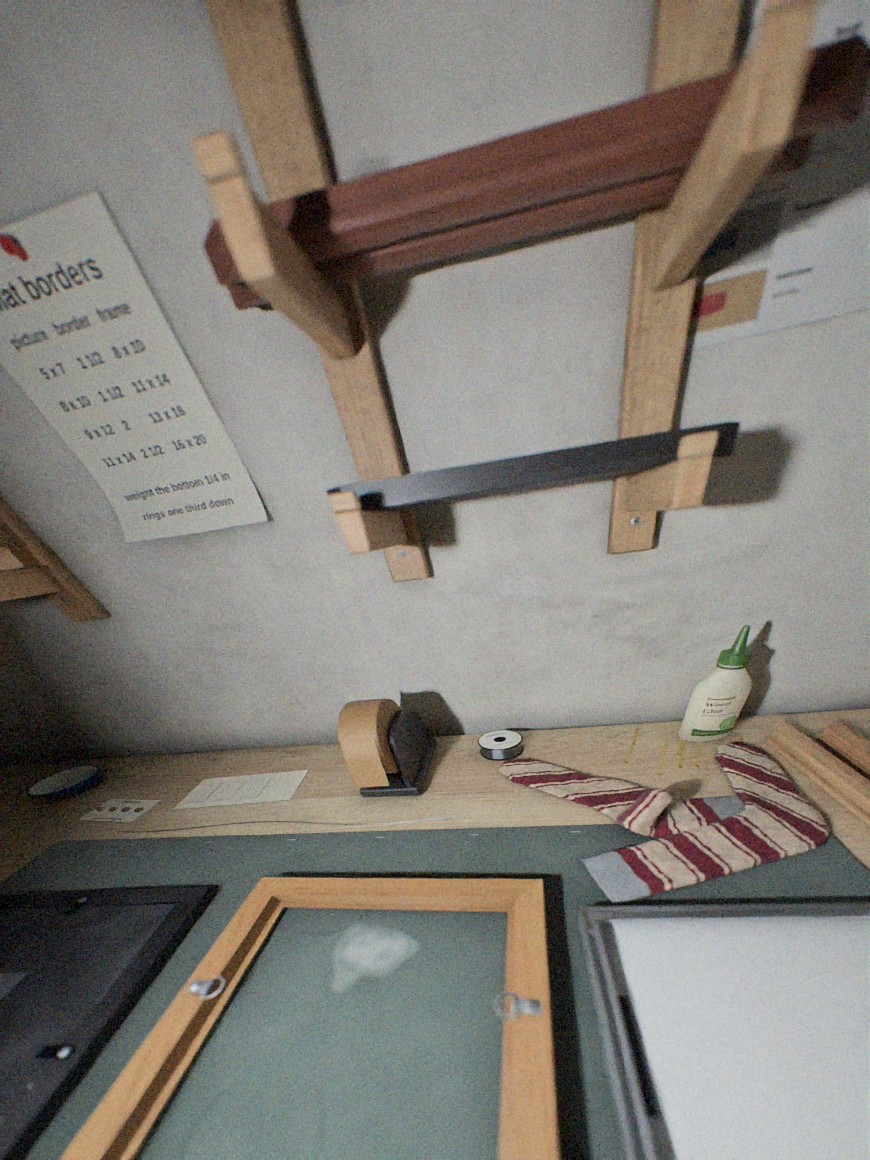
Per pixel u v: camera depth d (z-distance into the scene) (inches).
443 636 18.25
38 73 8.33
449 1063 8.79
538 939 10.28
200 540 15.50
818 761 15.35
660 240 8.94
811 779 15.50
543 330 10.77
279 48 7.67
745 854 12.33
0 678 21.71
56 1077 9.11
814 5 5.15
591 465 9.99
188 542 15.59
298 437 12.85
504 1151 7.30
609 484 13.39
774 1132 7.04
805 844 12.38
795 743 16.56
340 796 18.63
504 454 12.91
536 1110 7.35
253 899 12.69
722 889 11.69
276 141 8.44
